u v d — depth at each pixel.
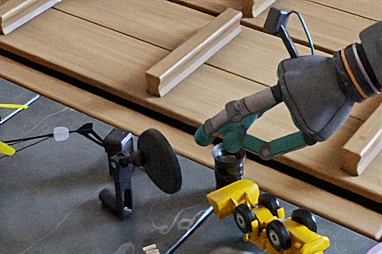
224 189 0.992
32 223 1.013
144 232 0.996
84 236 0.993
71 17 1.365
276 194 1.045
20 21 1.347
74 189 1.059
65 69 1.252
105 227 1.004
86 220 1.014
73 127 1.159
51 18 1.364
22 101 1.210
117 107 1.194
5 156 1.077
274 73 1.225
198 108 1.162
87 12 1.377
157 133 0.899
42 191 1.057
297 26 1.326
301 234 0.876
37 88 1.236
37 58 1.278
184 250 0.971
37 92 1.233
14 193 1.056
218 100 1.176
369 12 1.353
